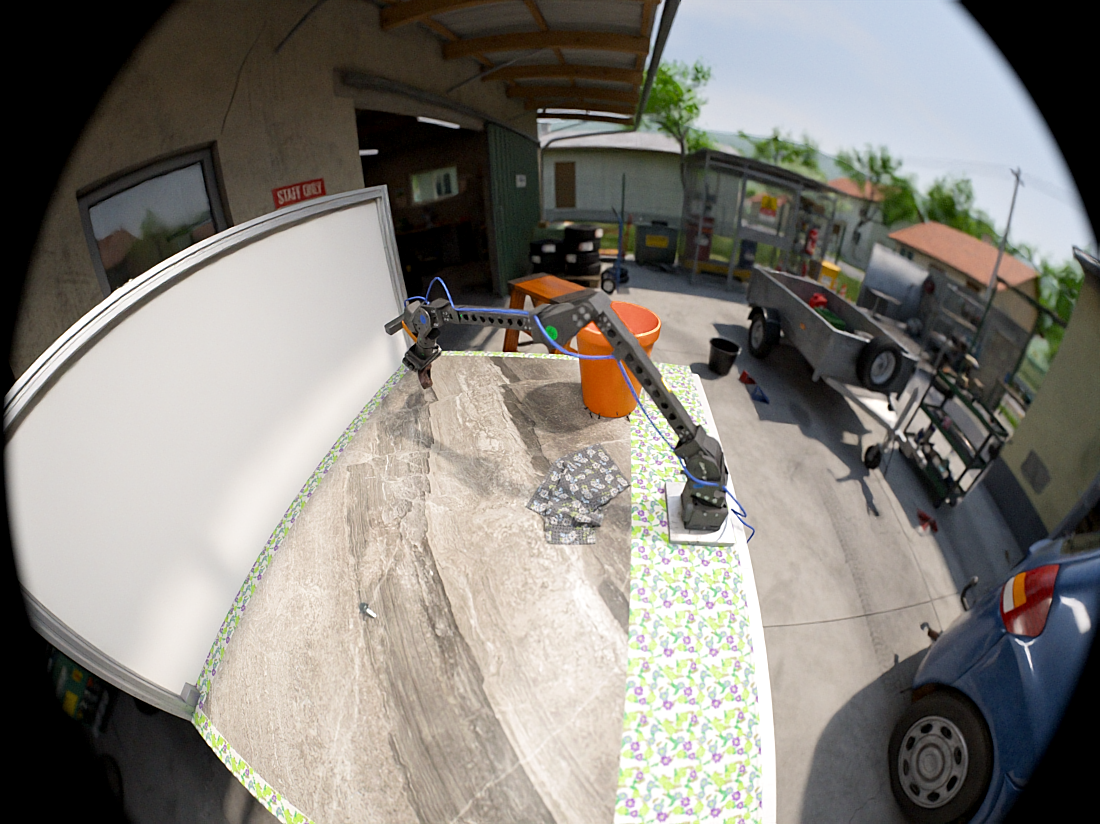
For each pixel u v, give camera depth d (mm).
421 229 5931
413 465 839
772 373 2904
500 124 3125
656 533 685
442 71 1802
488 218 3837
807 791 627
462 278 5481
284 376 675
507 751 378
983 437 2110
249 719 305
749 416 2379
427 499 755
